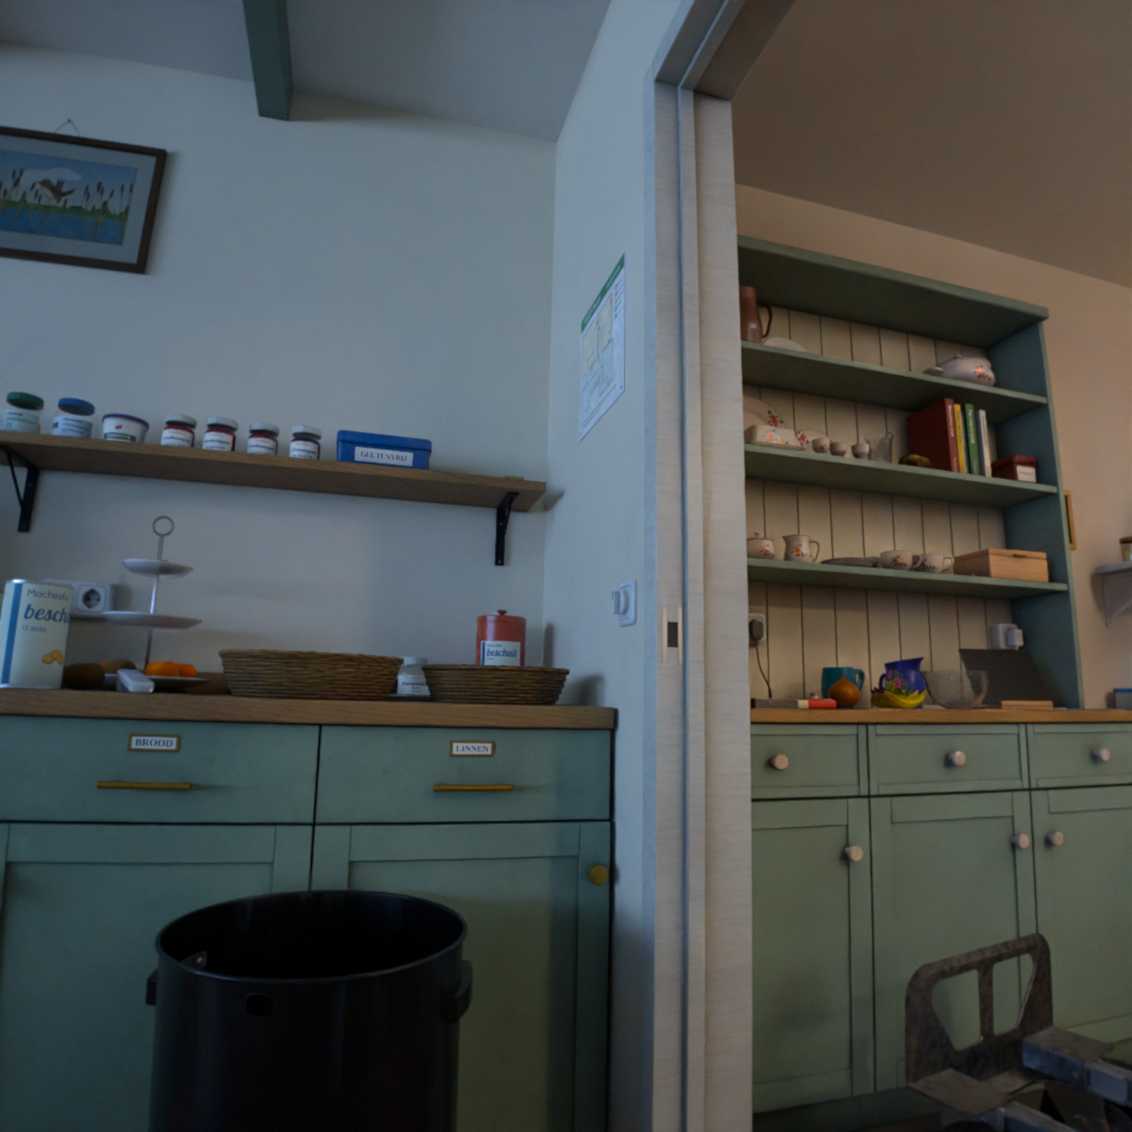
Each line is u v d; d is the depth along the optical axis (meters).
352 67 1.912
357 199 1.980
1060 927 1.674
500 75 1.938
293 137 1.961
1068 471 2.528
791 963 1.478
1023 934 1.637
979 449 2.180
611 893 1.280
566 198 2.005
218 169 1.888
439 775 1.220
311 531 1.797
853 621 2.149
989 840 1.659
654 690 1.148
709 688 1.166
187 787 1.081
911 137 2.105
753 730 1.540
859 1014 1.494
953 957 1.261
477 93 2.001
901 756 1.632
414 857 1.181
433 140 2.074
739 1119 1.059
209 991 0.759
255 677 1.237
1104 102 1.919
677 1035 1.057
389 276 1.966
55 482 1.656
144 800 1.094
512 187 2.116
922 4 1.673
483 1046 1.162
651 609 1.185
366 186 1.993
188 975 0.775
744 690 1.182
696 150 1.349
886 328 2.380
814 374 2.105
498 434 1.972
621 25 1.606
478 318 2.015
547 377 2.040
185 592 1.694
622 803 1.262
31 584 1.141
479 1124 1.139
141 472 1.666
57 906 1.036
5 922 1.014
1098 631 2.439
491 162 2.112
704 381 1.263
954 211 2.424
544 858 1.242
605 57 1.718
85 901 1.048
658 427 1.223
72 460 1.582
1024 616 2.274
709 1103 1.051
